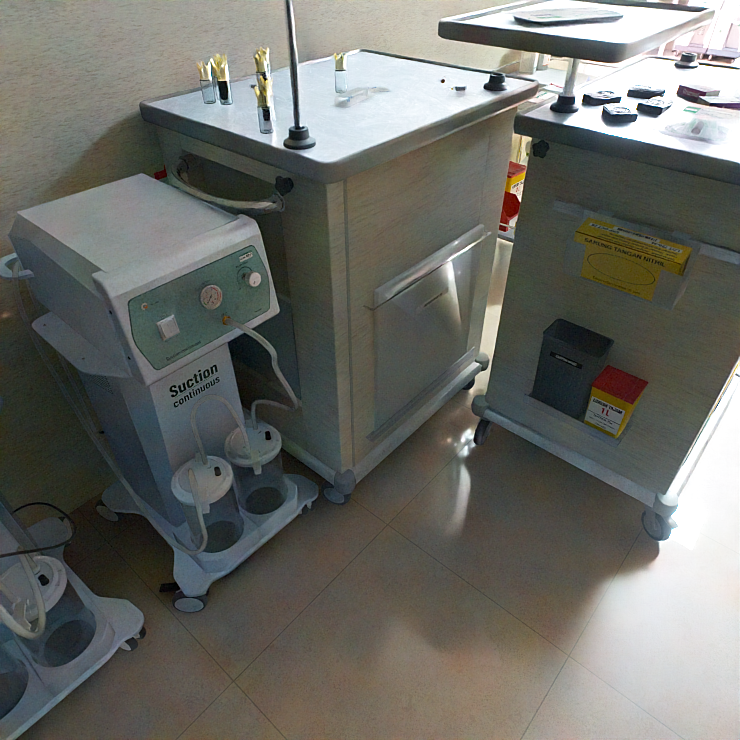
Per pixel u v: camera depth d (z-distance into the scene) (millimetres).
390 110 1326
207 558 1455
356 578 1599
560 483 1856
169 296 1012
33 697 1205
